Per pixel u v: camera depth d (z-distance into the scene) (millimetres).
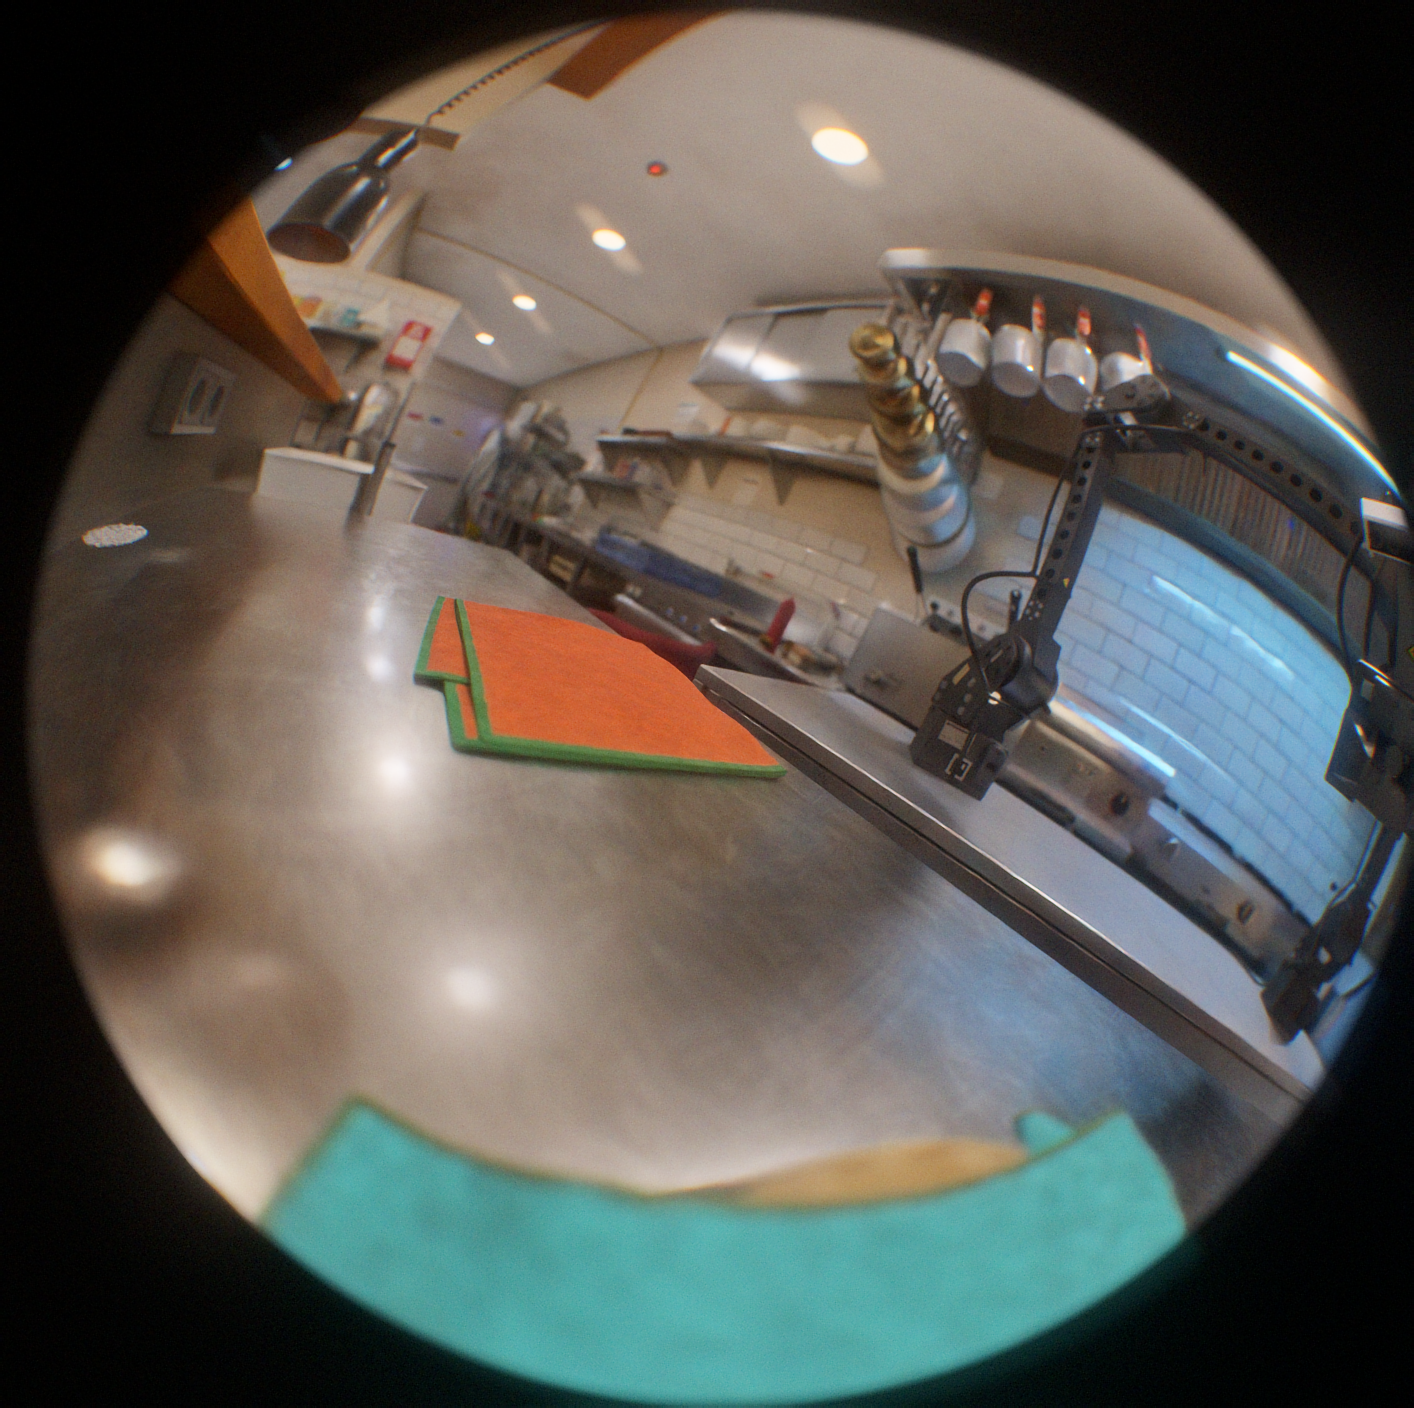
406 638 217
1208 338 263
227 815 63
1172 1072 90
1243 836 787
